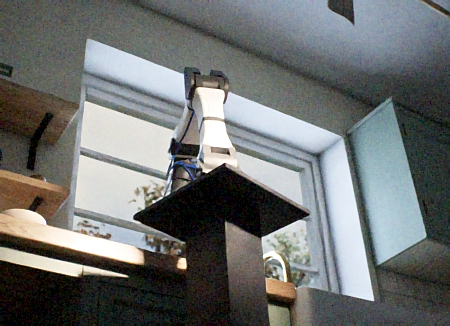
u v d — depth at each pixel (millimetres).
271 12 2775
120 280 1257
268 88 2896
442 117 3464
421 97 3312
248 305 1054
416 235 2511
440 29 2905
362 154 2933
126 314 1230
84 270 1223
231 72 2803
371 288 2585
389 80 3188
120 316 1223
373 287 2594
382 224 2694
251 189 1117
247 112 2839
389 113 2851
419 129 2875
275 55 3001
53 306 1318
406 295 2677
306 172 3065
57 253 1209
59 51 2294
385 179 2756
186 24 2802
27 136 2019
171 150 1645
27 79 2144
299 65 3066
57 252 1205
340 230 2855
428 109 3399
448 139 2989
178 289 1325
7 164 1931
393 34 2920
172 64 2609
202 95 1399
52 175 2004
